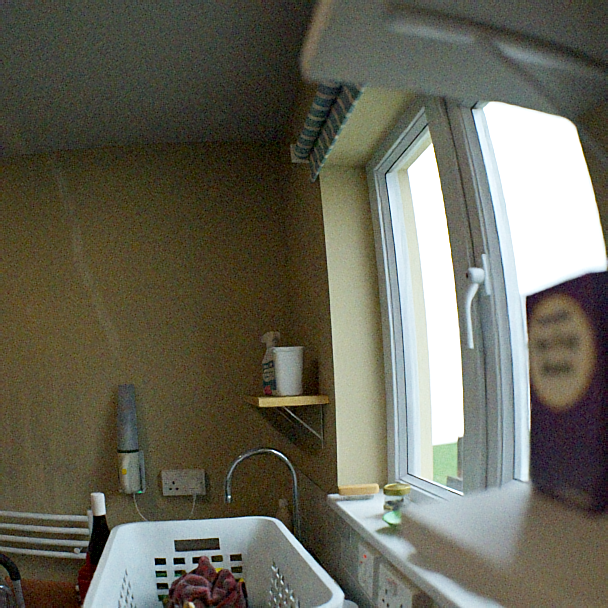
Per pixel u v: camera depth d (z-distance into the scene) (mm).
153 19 1078
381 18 233
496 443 711
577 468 202
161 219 1767
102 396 1673
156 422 1679
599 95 273
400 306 1152
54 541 1511
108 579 717
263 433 1705
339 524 1112
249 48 1240
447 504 262
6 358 1657
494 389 724
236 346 1734
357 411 1188
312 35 270
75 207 1746
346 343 1206
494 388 724
